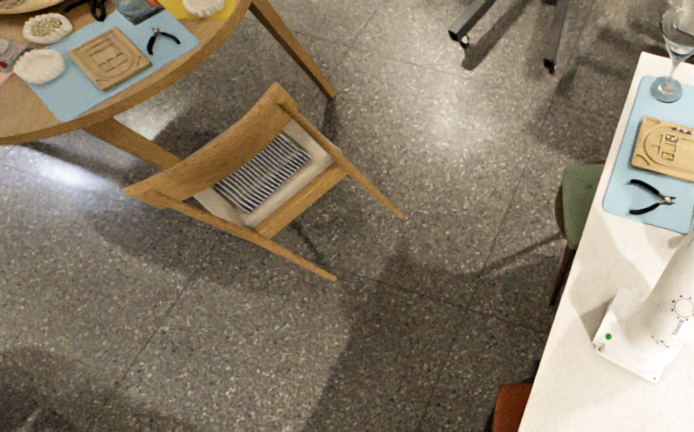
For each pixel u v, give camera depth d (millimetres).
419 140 1885
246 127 959
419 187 1797
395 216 1742
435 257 1684
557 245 1727
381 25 2129
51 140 1799
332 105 1934
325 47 2059
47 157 1768
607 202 790
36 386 1444
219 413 1439
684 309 431
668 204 795
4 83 1016
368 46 2074
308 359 1518
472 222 1748
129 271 1606
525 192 1812
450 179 1819
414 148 1868
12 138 971
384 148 1861
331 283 1625
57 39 1068
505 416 851
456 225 1740
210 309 1567
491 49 2104
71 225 1663
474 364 1538
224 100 1916
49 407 1422
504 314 1611
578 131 1943
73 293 1566
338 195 1765
